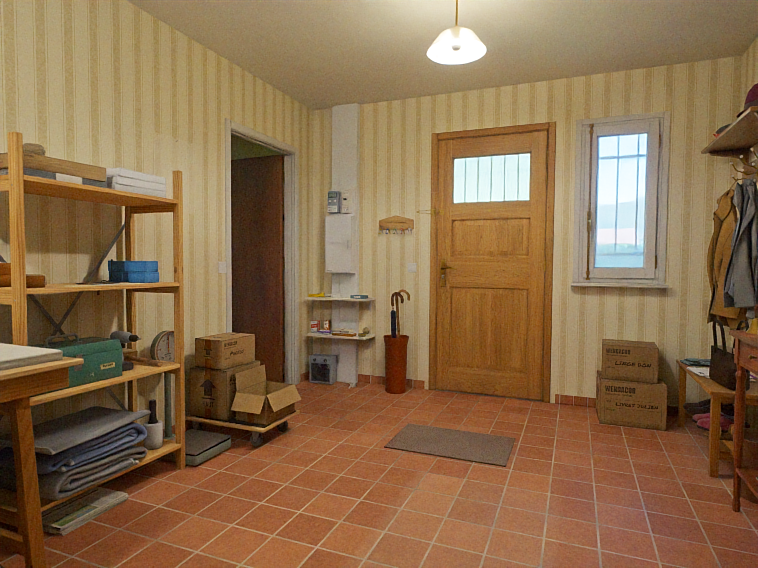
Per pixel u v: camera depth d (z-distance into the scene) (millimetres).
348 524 2006
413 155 4138
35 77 2191
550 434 3086
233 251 4469
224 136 3368
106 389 2524
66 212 2338
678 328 3446
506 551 1826
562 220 3710
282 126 4024
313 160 4505
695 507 2168
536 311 3806
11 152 1742
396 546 1853
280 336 4270
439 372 4123
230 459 2659
